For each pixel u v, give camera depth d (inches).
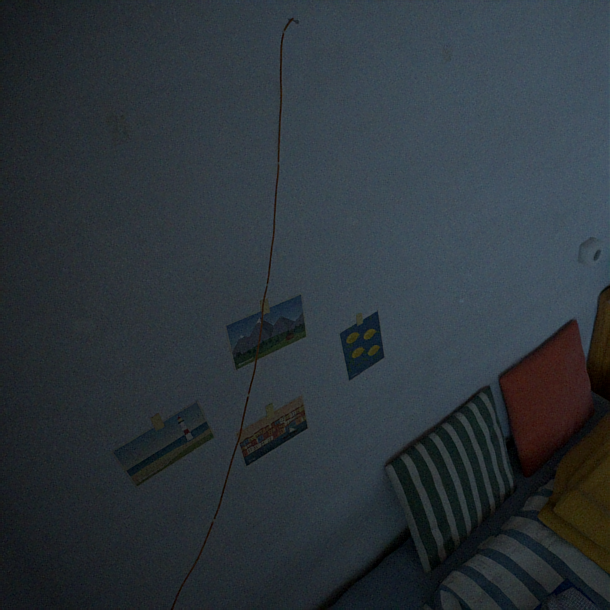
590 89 55.38
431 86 40.52
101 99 26.30
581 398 75.01
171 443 37.58
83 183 27.25
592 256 67.85
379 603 59.28
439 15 38.33
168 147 29.40
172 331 34.14
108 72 26.04
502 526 65.24
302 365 43.29
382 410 53.50
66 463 32.89
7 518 32.18
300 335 41.74
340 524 56.84
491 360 64.88
